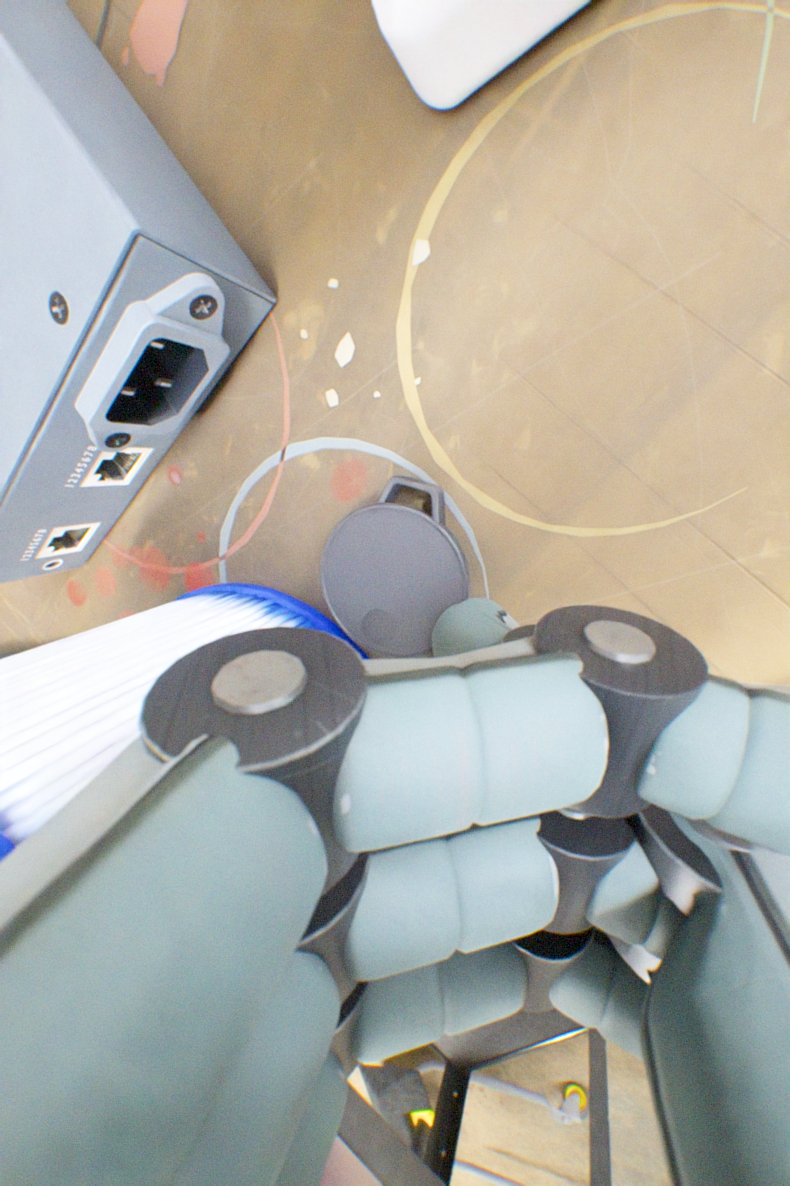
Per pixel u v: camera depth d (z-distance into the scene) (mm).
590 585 93
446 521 101
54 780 60
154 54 96
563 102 74
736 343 74
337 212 92
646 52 68
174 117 99
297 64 87
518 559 97
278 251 98
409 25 60
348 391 101
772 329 72
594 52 71
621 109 71
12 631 183
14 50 70
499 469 93
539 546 94
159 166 90
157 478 130
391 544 98
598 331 80
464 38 64
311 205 93
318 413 105
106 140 77
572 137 74
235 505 122
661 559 86
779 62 64
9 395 90
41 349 83
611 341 80
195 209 92
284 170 93
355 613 106
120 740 69
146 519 136
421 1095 1512
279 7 85
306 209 94
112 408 97
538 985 51
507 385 88
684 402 78
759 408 75
